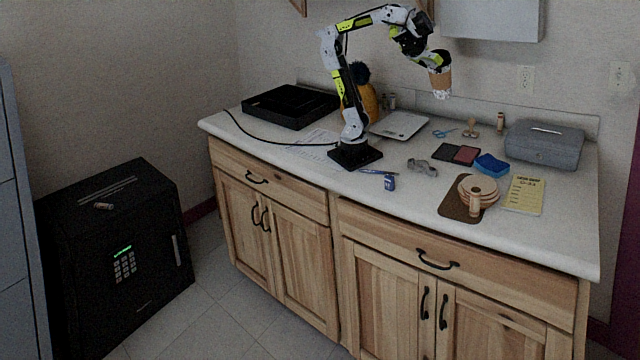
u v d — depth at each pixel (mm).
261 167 1204
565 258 656
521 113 1280
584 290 663
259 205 1250
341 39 1151
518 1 1133
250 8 2112
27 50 1257
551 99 1237
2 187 823
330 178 1015
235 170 1309
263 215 1248
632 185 1079
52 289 1200
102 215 1191
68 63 1379
